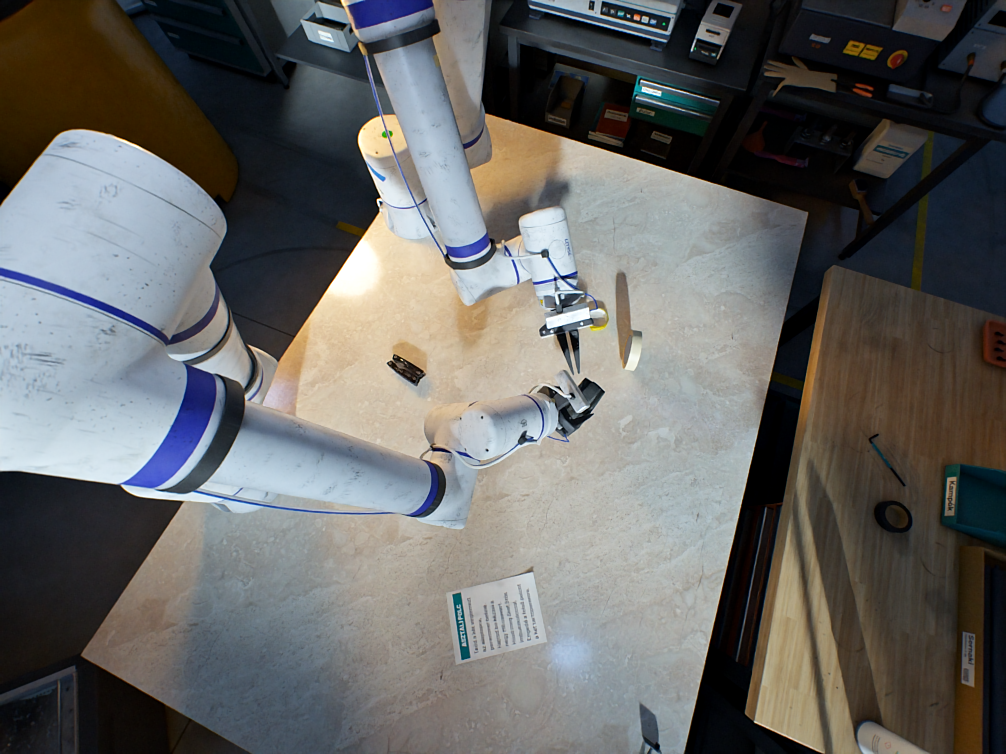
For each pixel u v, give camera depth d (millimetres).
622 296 1211
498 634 915
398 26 572
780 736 1380
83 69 1632
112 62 1711
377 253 1261
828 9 1475
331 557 968
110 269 331
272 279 2218
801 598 894
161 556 968
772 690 837
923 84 1573
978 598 857
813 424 1026
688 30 1820
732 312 1194
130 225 342
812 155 2090
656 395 1107
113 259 333
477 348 1153
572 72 2487
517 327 1176
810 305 1297
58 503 1821
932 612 886
